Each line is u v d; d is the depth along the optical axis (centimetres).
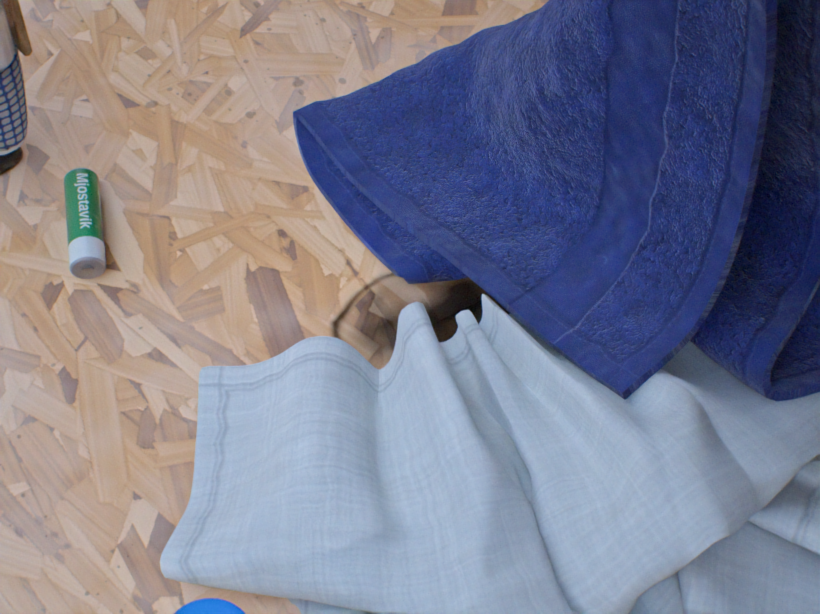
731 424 43.9
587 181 48.2
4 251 51.7
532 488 43.8
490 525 40.7
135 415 47.4
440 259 50.2
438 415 43.3
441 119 53.8
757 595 42.2
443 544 41.4
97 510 45.1
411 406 45.3
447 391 43.4
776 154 46.8
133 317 49.9
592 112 45.9
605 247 48.0
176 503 45.3
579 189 48.7
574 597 41.3
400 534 42.0
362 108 54.7
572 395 44.2
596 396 43.5
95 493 45.5
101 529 44.6
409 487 43.5
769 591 42.4
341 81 57.5
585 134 46.8
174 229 52.5
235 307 50.3
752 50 39.6
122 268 51.3
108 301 50.3
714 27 40.6
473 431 42.4
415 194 52.2
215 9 60.3
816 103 42.8
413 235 51.2
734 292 47.8
